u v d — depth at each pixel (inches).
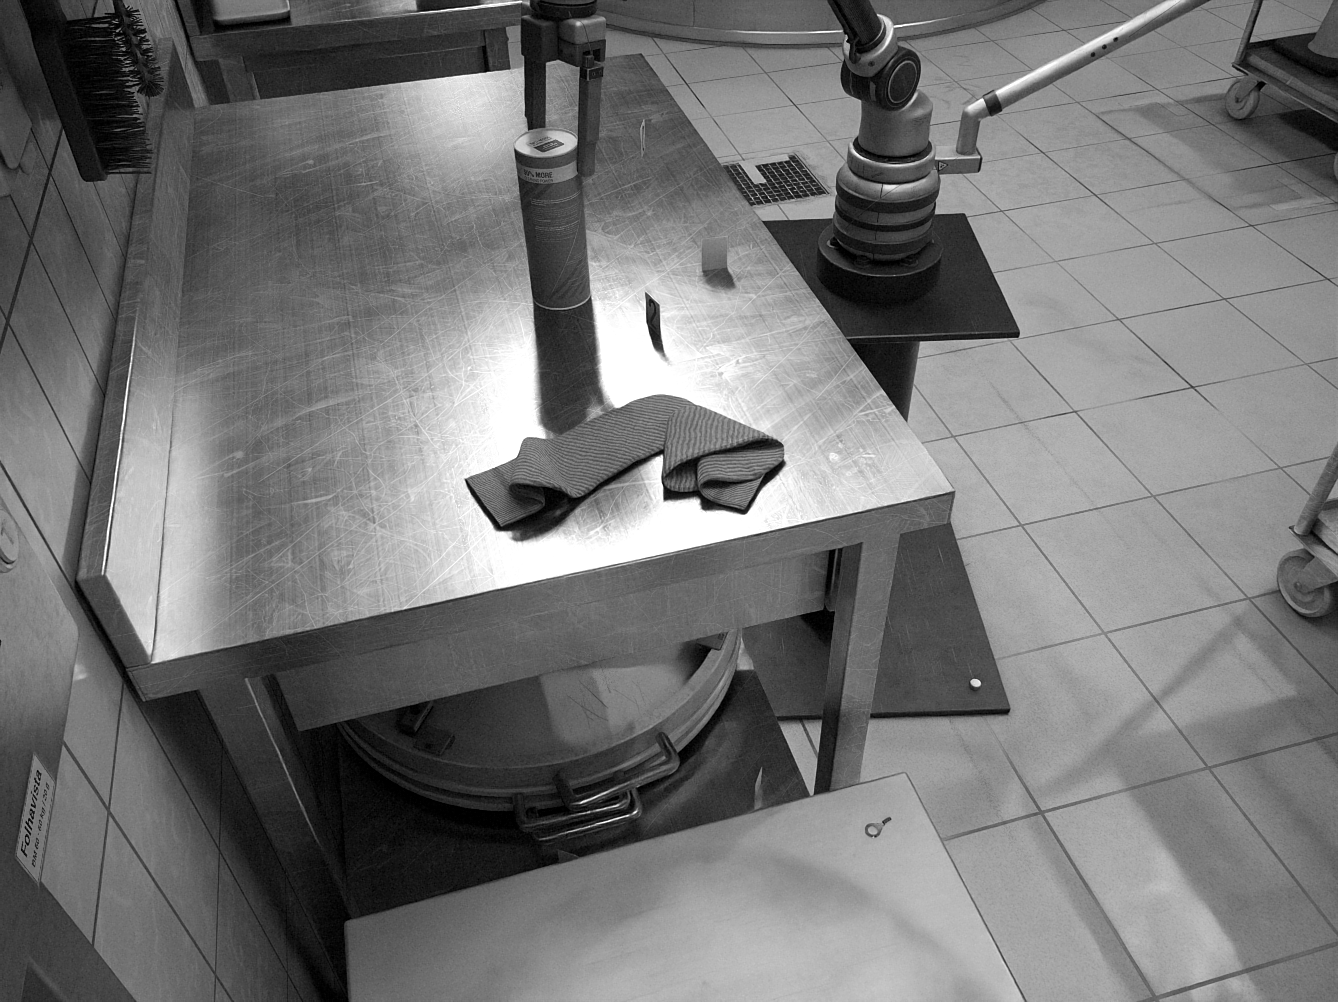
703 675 61.60
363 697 42.43
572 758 57.78
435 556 36.77
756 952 42.72
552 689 63.36
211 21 74.95
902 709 74.41
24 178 34.48
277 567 36.56
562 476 39.15
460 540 37.31
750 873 45.14
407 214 54.49
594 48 41.43
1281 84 133.72
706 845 46.11
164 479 39.49
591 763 58.50
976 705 74.54
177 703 38.82
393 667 41.80
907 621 80.18
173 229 50.46
